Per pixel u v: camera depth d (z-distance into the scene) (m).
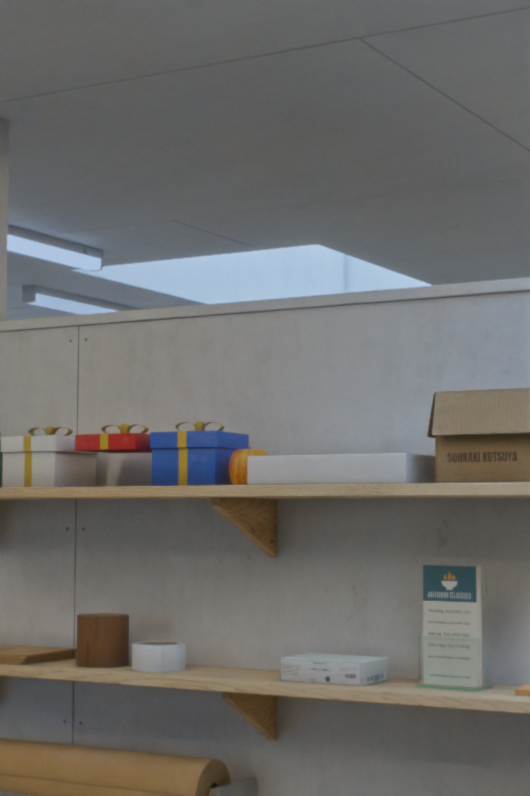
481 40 2.680
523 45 2.707
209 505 2.814
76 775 2.735
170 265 5.747
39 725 2.978
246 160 3.583
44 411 3.033
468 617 2.422
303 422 2.725
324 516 2.688
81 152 3.511
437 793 2.537
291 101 3.075
